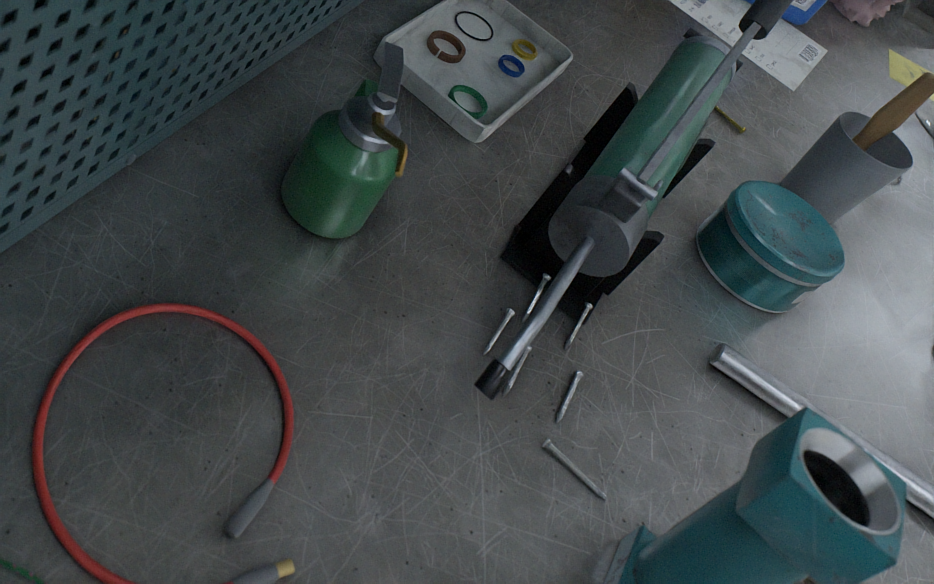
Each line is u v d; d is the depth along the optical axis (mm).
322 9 901
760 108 1117
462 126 901
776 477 519
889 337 906
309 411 650
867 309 924
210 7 676
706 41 962
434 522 625
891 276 973
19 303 636
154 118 727
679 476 715
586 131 976
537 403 718
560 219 744
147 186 739
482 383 647
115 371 624
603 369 762
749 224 851
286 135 828
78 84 585
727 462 740
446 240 804
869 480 535
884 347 894
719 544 560
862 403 833
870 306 929
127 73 634
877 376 863
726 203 890
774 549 532
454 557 614
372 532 607
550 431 704
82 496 564
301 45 922
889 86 1259
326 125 736
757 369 790
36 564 532
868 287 948
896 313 934
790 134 1099
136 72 644
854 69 1261
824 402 819
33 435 576
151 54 659
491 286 784
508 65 1005
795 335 865
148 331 652
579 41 1092
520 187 882
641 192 708
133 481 579
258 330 681
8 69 506
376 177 721
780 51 1230
